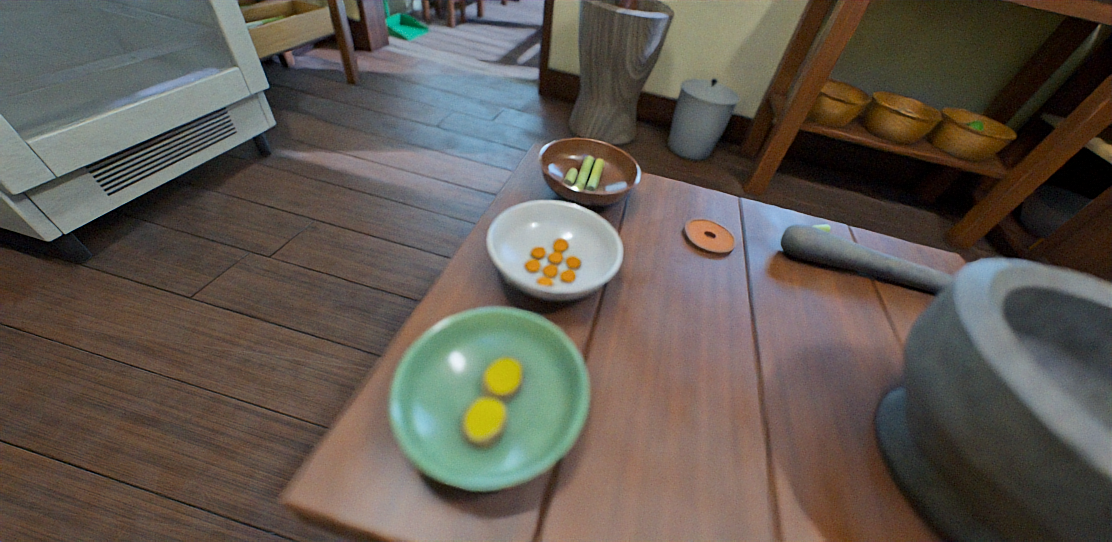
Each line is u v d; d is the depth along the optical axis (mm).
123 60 928
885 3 1531
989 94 1642
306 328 925
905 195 1893
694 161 1810
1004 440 231
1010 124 1693
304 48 1991
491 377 316
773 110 1615
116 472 679
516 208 442
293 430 768
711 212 579
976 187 1831
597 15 1430
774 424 353
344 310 975
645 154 1786
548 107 1978
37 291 888
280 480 707
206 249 1041
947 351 266
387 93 1820
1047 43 1445
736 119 1921
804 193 1755
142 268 971
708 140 1736
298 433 765
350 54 1747
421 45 2312
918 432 305
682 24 1729
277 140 1432
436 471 244
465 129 1696
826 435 353
